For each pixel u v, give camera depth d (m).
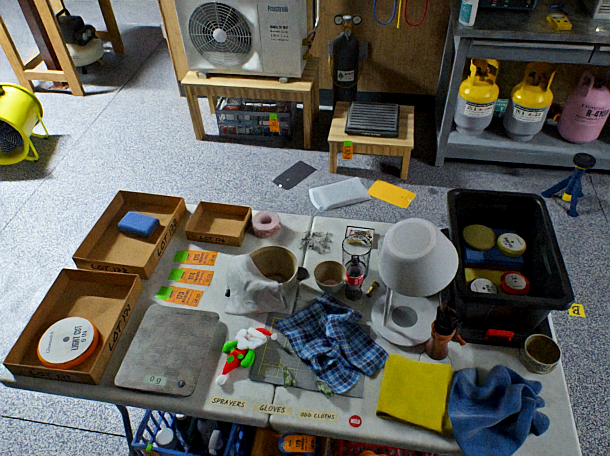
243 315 1.420
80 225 2.766
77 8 5.077
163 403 1.238
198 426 1.755
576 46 2.370
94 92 3.827
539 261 1.361
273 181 2.997
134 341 1.340
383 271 1.194
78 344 1.326
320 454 1.840
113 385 1.275
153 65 4.123
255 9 2.699
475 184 2.931
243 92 3.004
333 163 2.977
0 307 2.372
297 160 3.141
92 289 1.497
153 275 1.536
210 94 3.053
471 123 2.917
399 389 1.227
